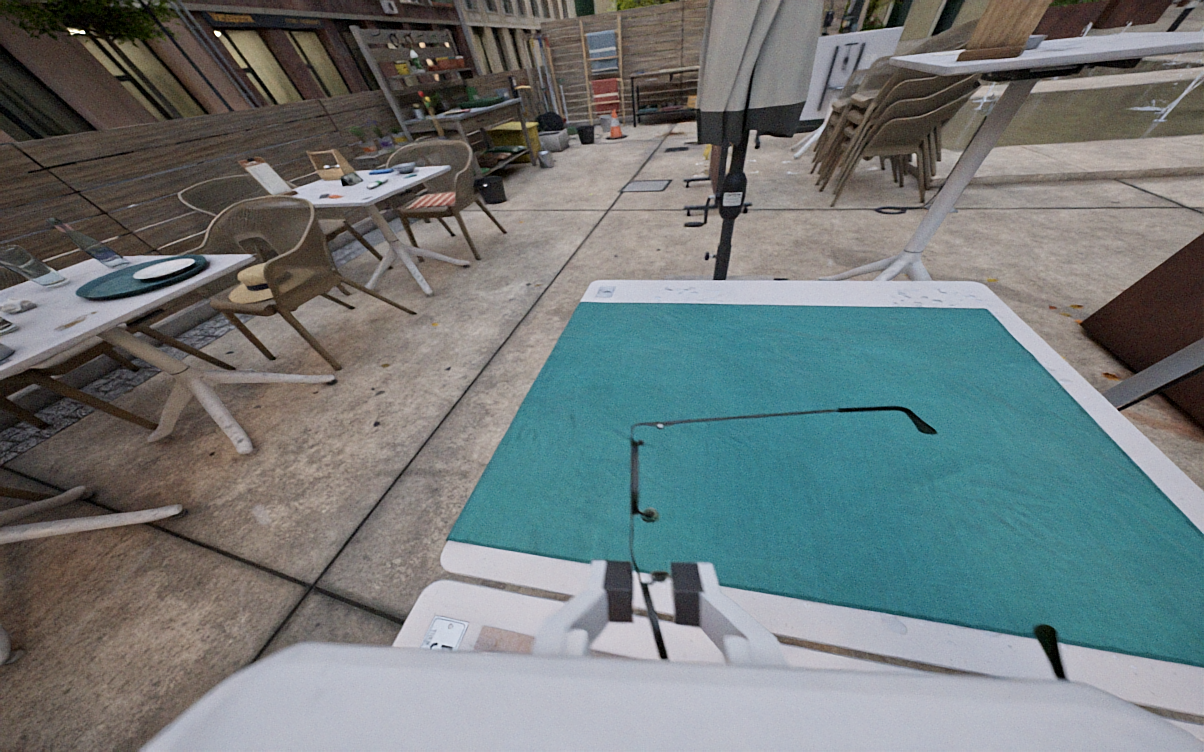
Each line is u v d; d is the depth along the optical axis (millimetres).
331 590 1026
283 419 1589
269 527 1196
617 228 2933
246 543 1161
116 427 1657
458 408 1534
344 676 88
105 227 1957
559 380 610
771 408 520
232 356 2024
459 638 346
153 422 1659
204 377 1438
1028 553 353
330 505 1237
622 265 2414
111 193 1965
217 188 2197
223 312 1707
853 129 2590
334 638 936
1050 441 440
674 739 73
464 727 76
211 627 984
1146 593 321
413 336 1999
